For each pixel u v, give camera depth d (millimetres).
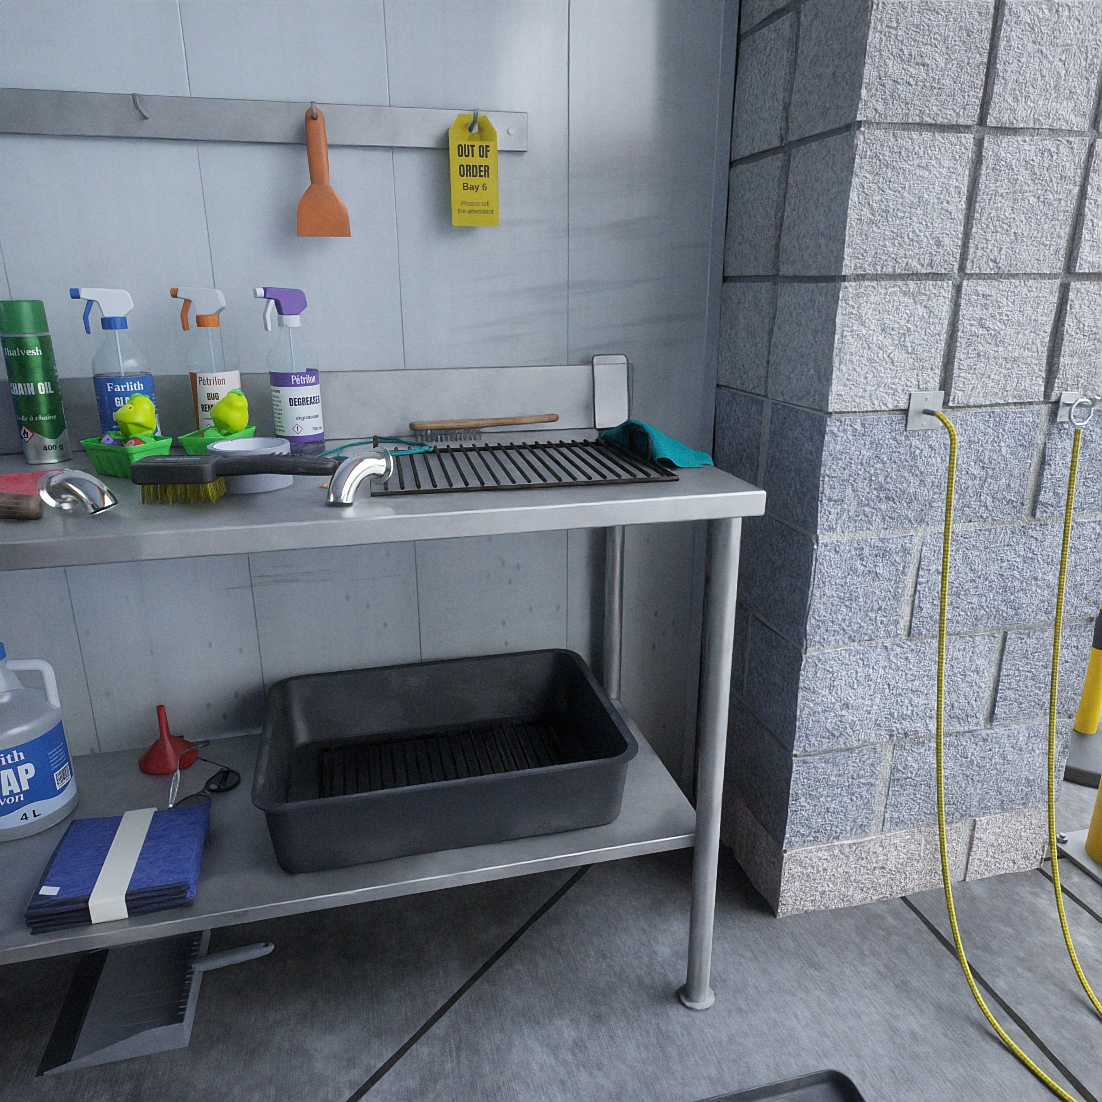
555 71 1391
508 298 1483
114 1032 1316
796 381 1330
